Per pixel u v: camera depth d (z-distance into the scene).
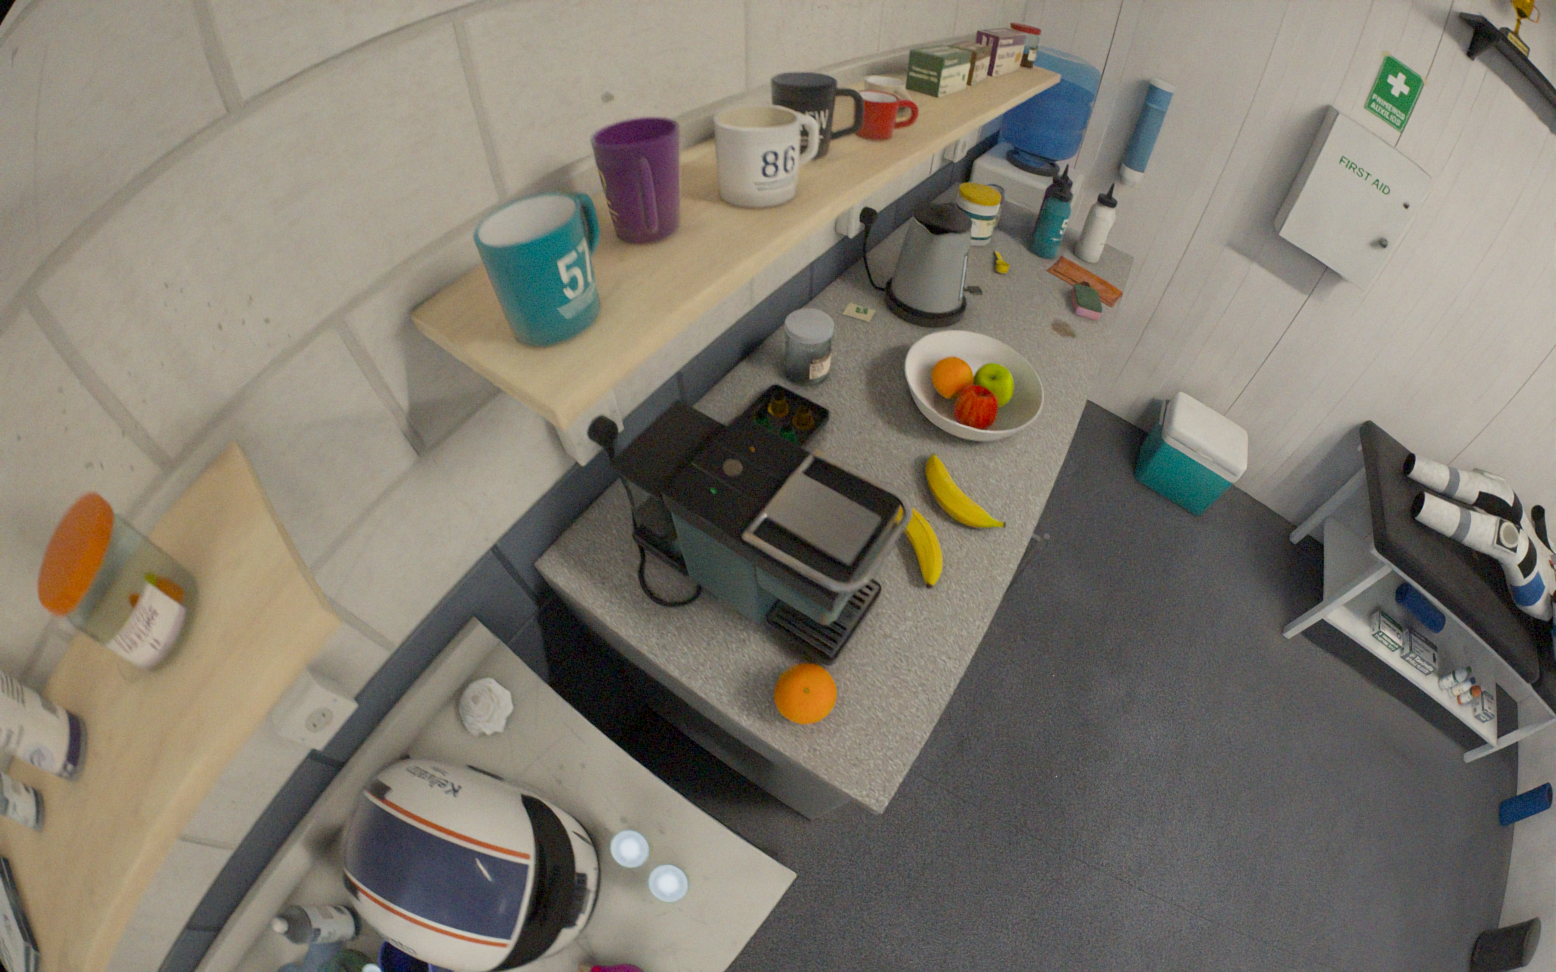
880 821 1.375
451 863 0.388
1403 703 1.435
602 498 0.864
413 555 0.581
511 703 0.712
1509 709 1.284
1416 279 1.043
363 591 0.528
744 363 1.043
